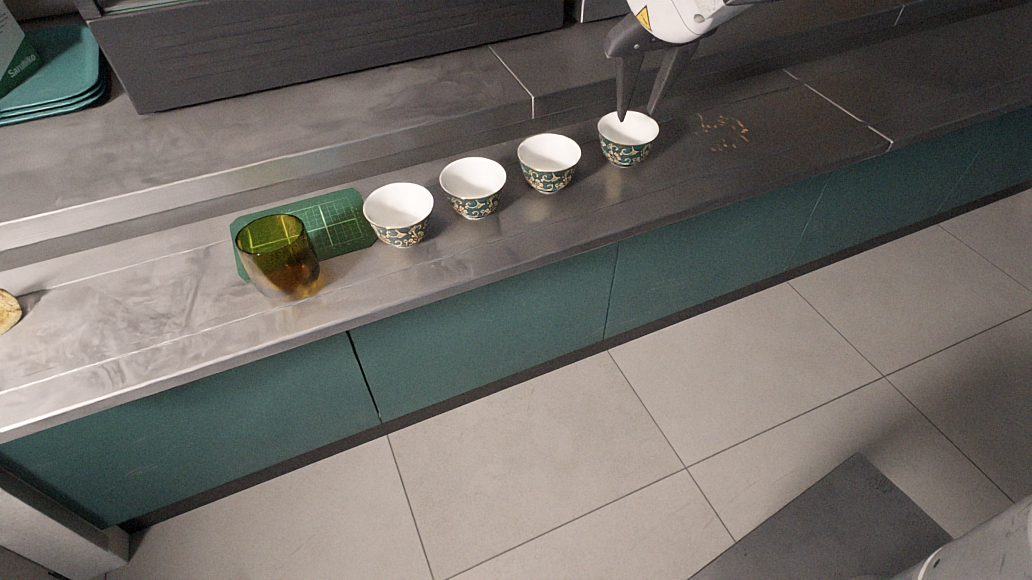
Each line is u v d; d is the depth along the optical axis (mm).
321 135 847
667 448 1490
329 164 850
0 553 1334
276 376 1137
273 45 867
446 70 971
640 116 880
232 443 1225
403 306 717
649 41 671
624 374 1640
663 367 1654
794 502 625
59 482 1095
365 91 928
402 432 1525
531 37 1048
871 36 1160
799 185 1438
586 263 1299
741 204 1391
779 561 586
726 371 1644
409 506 1397
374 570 1301
